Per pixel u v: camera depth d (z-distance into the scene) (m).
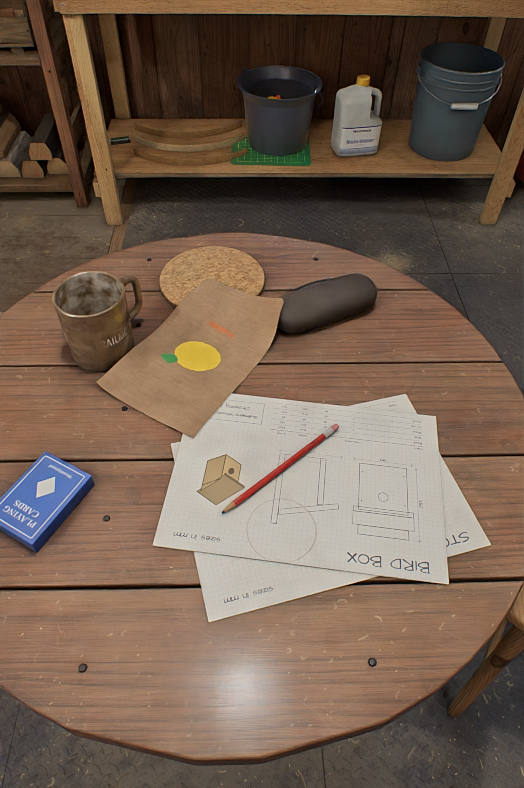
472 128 2.103
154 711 0.488
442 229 2.245
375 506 0.616
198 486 0.630
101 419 0.691
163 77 2.336
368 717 0.488
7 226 2.222
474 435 0.683
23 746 1.099
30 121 2.457
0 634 0.528
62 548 0.584
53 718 0.484
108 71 2.252
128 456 0.657
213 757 0.467
